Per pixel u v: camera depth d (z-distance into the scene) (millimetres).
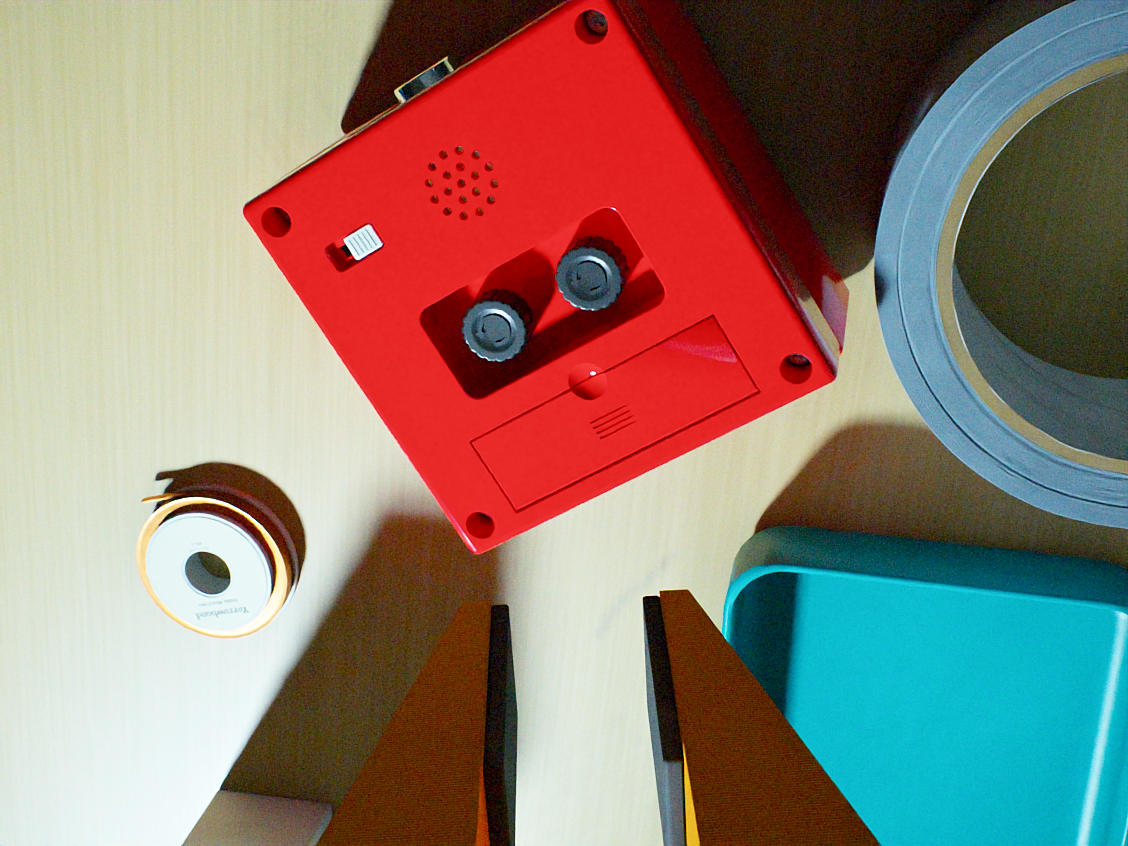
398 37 359
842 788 409
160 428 412
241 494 413
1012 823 402
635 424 321
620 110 296
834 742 404
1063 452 318
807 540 373
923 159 301
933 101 300
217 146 378
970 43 311
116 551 430
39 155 389
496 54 297
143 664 443
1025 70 291
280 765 447
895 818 409
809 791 141
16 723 461
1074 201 343
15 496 430
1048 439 317
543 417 324
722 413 316
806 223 348
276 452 408
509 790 158
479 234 312
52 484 426
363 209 315
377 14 358
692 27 337
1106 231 344
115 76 377
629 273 317
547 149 302
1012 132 295
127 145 383
